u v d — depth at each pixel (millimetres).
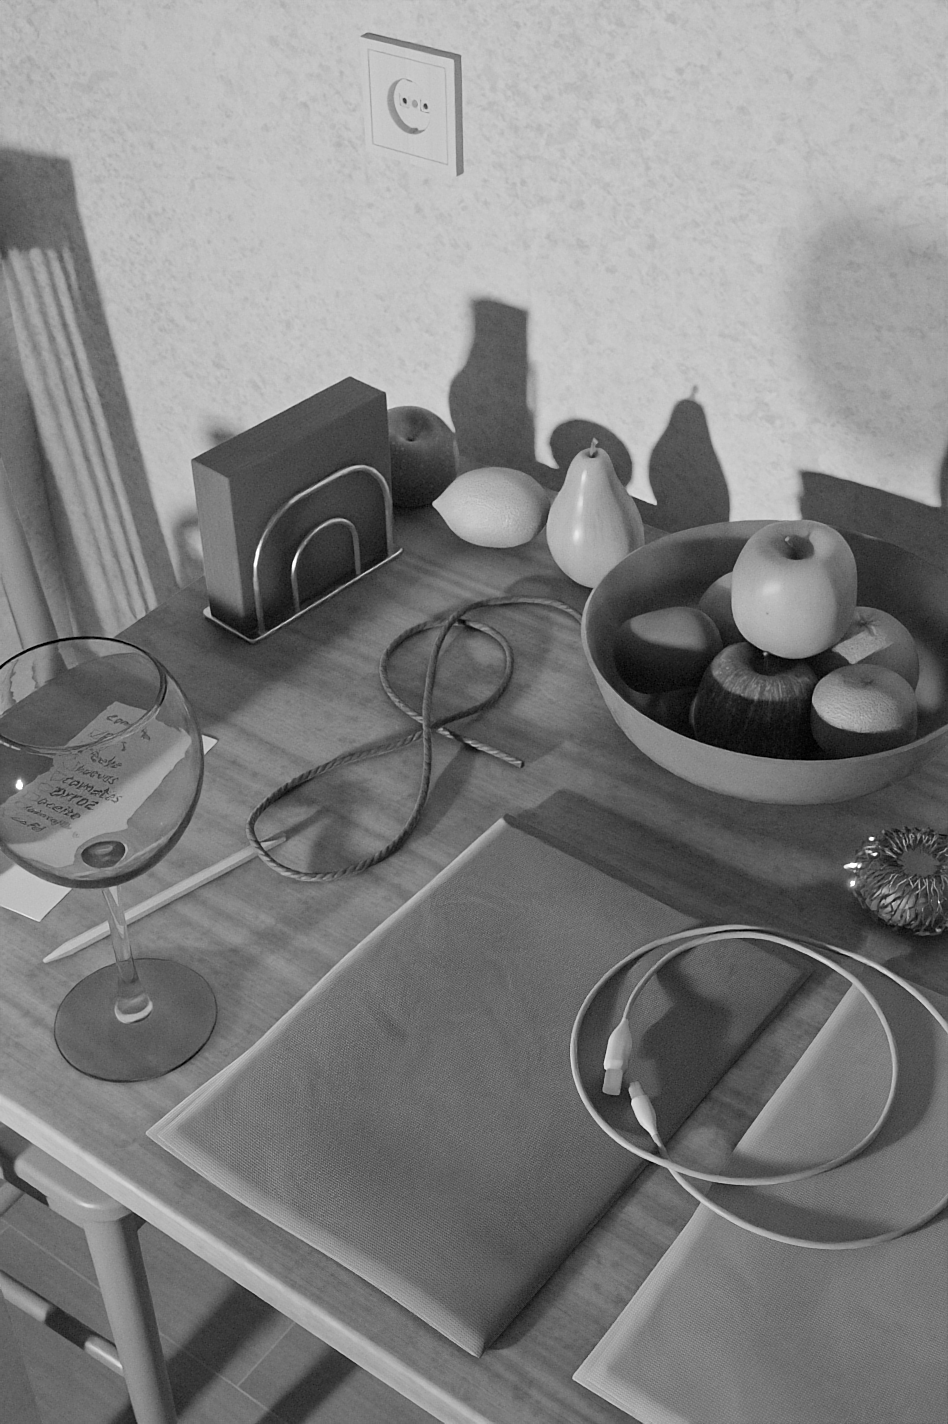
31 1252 1754
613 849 1085
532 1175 899
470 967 1007
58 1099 948
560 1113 929
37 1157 1278
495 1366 826
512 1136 919
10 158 1627
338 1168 903
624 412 1353
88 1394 1638
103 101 1515
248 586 1230
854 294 1184
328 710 1191
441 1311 840
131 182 1547
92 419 1758
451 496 1309
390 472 1292
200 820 1112
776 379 1256
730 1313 836
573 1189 894
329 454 1235
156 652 1243
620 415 1357
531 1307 849
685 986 992
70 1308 1706
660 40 1172
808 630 1075
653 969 997
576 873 1060
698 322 1270
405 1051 962
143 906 1047
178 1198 899
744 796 1068
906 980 992
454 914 1036
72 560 1909
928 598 1174
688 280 1257
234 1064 955
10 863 1085
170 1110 941
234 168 1464
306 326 1510
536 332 1364
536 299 1347
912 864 1025
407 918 1034
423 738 1168
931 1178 895
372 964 1007
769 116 1154
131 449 1745
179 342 1619
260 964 1019
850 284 1182
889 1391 807
